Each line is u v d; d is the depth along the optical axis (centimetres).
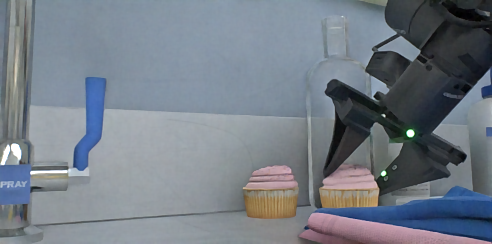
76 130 43.8
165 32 51.8
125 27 49.6
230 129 52.2
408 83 39.0
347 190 41.5
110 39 48.6
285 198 44.4
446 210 22.6
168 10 52.3
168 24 52.1
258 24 58.3
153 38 51.0
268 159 54.3
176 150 48.6
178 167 48.5
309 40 62.2
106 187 44.6
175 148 48.6
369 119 38.8
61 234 36.1
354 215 28.4
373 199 42.3
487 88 61.5
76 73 46.4
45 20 45.5
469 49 35.9
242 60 56.5
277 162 54.8
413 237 22.5
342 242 27.8
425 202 23.8
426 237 21.9
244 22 57.3
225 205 50.7
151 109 49.9
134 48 49.8
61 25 46.2
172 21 52.4
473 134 61.2
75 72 46.4
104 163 44.8
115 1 49.3
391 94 40.4
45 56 45.1
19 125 33.2
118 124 45.9
